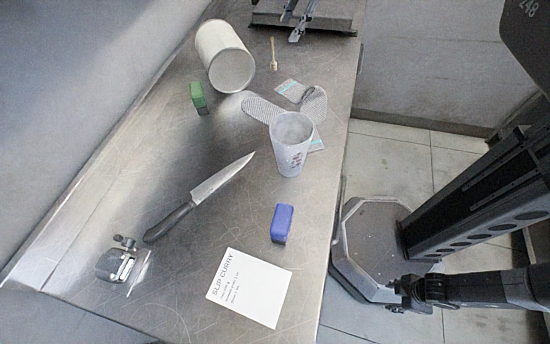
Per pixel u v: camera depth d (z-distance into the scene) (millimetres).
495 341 1055
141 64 658
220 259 495
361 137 1678
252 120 688
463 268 1212
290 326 427
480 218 635
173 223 526
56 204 497
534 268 410
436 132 1656
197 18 860
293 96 721
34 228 481
